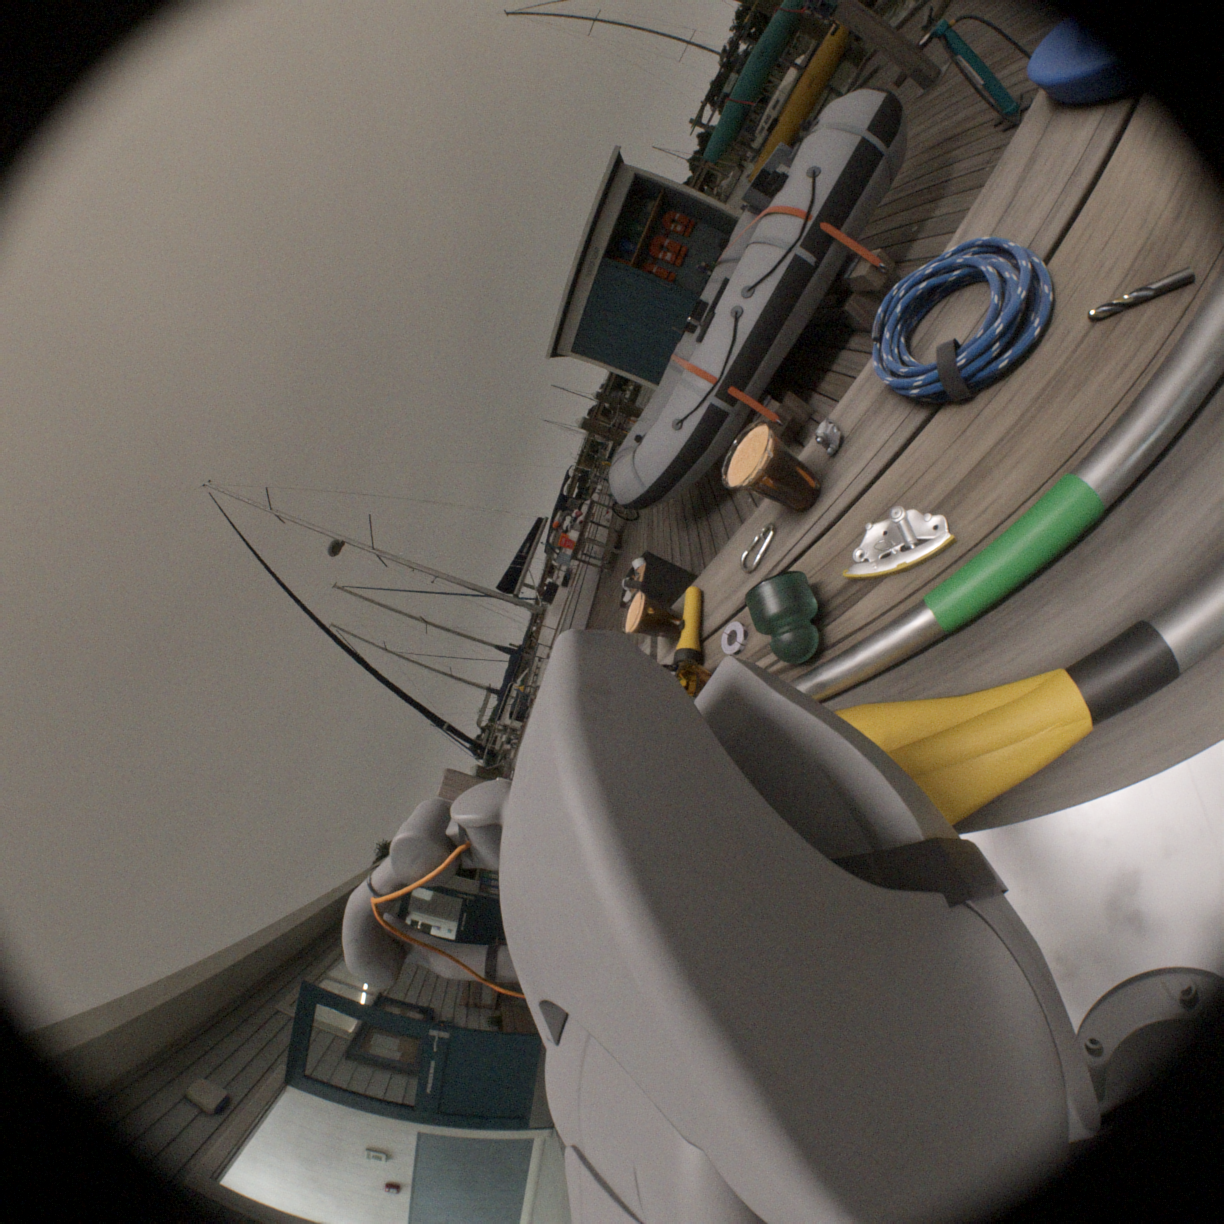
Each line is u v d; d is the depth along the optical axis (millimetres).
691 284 2736
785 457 272
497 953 178
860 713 172
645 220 2109
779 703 64
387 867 165
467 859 183
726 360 947
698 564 2024
